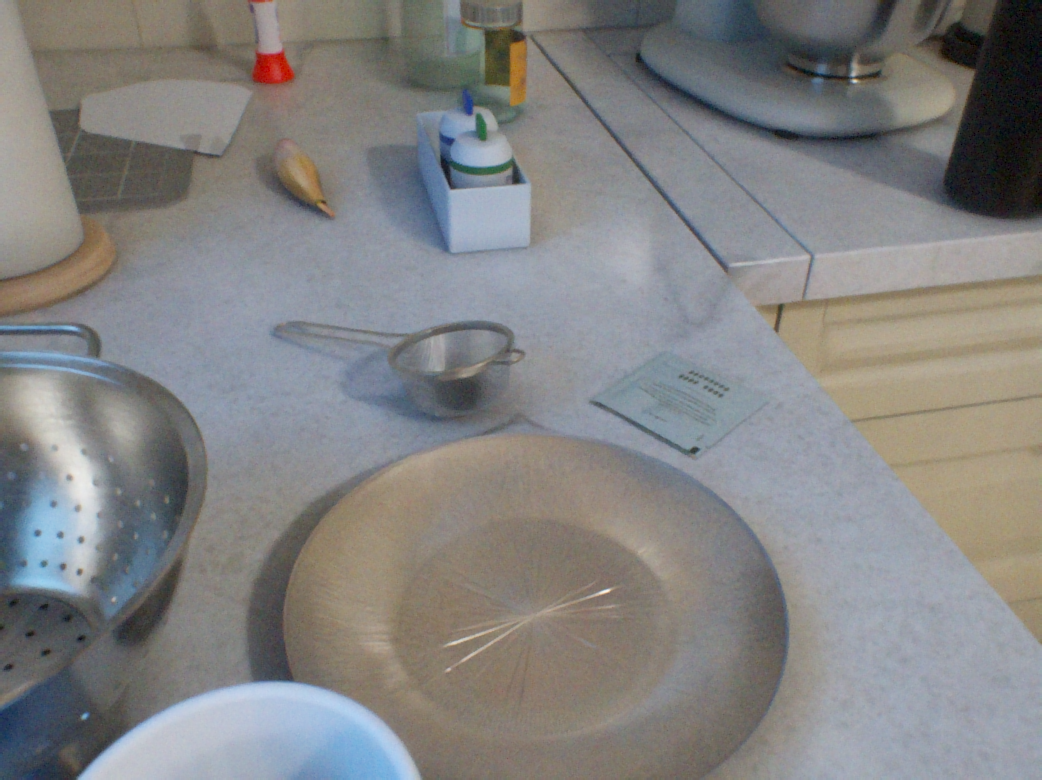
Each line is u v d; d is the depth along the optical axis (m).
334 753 0.246
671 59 0.990
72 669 0.273
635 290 0.649
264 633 0.403
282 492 0.476
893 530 0.459
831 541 0.453
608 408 0.535
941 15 0.861
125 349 0.580
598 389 0.552
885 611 0.418
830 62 0.896
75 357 0.386
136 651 0.303
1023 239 0.730
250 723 0.242
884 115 0.871
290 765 0.254
